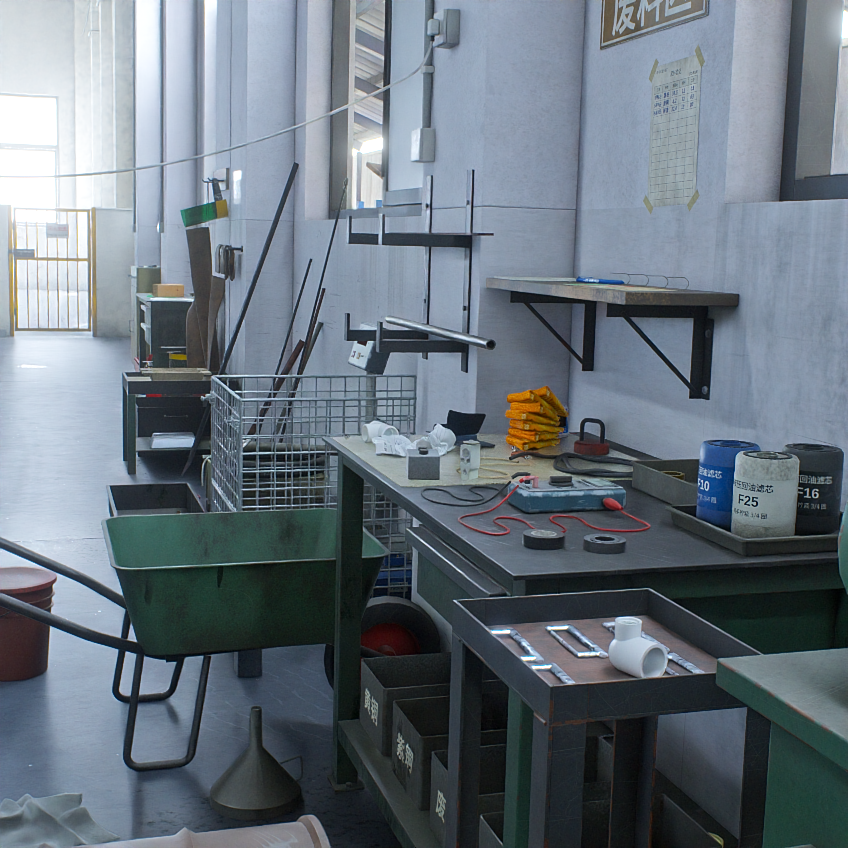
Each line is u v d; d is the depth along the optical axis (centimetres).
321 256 588.3
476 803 153.5
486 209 302.8
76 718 323.1
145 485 567.9
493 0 296.0
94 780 286.8
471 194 307.4
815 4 237.4
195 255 724.9
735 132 242.0
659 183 268.1
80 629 280.7
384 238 303.0
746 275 236.0
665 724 269.4
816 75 239.5
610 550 181.4
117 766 294.7
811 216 216.0
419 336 344.7
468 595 195.9
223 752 304.4
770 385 228.8
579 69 304.7
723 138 243.2
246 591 291.3
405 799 245.2
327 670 325.3
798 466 185.7
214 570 286.7
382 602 325.9
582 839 212.7
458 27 315.5
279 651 379.9
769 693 102.5
